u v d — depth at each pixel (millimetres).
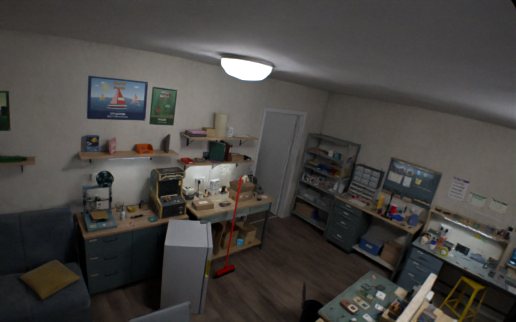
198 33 1185
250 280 3354
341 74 1788
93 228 2434
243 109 3759
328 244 4544
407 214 4024
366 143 4496
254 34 1004
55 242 2432
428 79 1183
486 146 3177
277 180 5206
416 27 547
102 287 2606
